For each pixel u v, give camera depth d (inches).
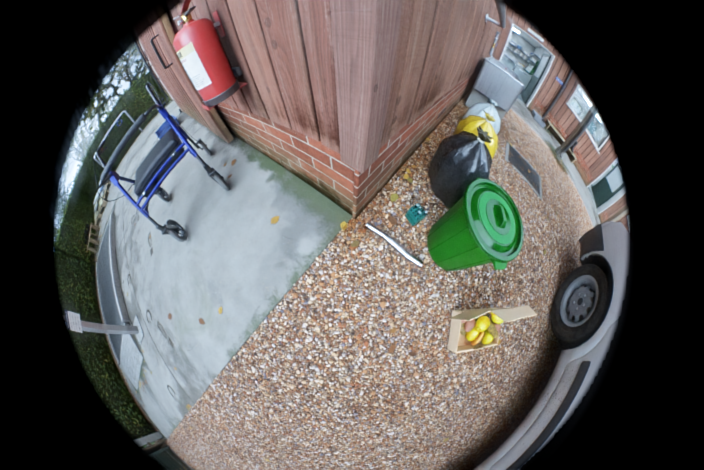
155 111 79.48
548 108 42.11
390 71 9.51
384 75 9.52
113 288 29.73
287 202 38.17
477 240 18.05
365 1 3.05
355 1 3.21
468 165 25.26
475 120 29.18
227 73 12.93
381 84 10.23
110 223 39.16
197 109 34.93
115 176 13.17
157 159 20.59
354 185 25.04
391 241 33.32
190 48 5.60
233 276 33.93
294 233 36.08
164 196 38.60
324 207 37.45
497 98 33.93
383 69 8.86
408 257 32.48
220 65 11.03
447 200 34.01
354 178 23.43
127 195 17.36
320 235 35.76
